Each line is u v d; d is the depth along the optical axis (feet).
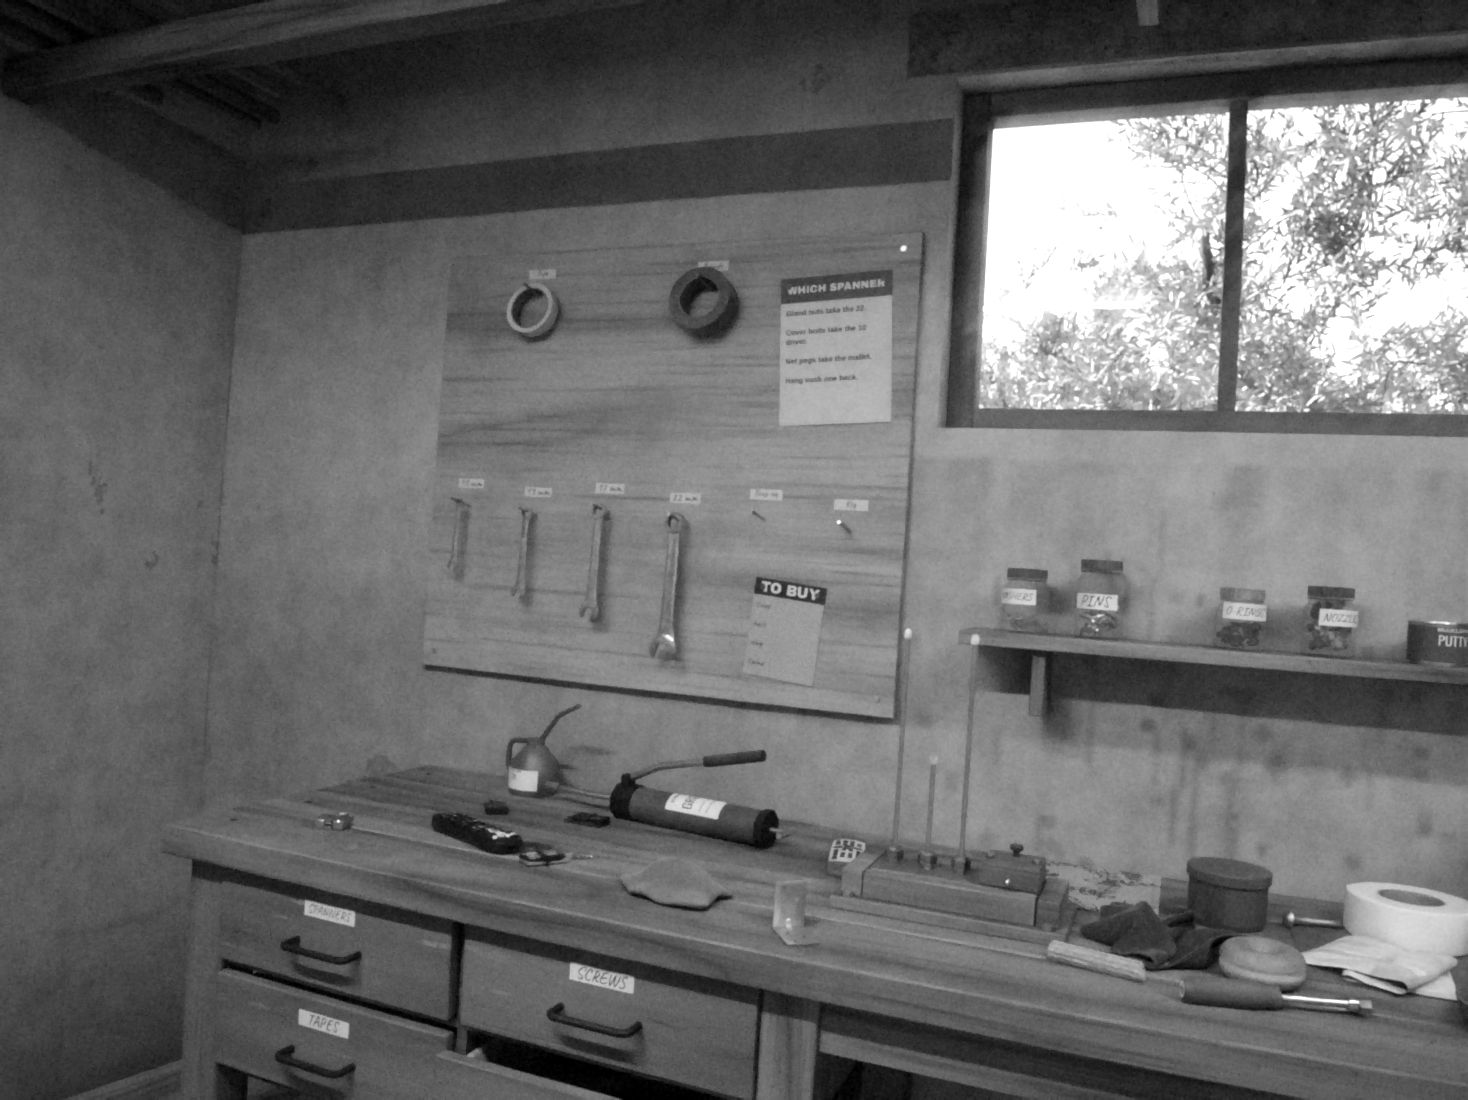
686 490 6.542
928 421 6.080
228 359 8.027
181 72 5.915
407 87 7.554
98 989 7.259
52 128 6.640
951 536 6.018
